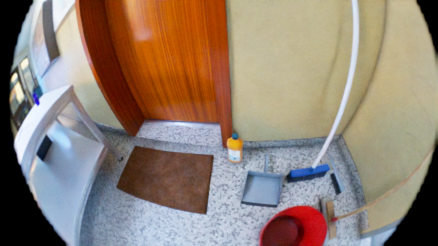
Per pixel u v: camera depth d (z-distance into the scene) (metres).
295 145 0.860
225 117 0.723
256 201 0.591
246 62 0.536
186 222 0.496
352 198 0.408
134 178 0.680
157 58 0.790
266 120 0.731
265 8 0.394
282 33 0.443
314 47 0.453
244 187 0.633
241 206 0.577
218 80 0.586
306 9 0.366
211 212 0.555
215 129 1.067
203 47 0.733
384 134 0.335
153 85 0.930
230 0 0.389
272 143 0.853
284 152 0.838
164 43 0.725
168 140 0.987
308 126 0.741
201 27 0.660
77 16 0.341
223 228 0.473
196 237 0.423
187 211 0.551
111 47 0.705
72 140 0.618
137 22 0.633
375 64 0.409
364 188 0.365
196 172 0.756
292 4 0.366
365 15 0.283
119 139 0.973
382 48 0.327
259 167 0.773
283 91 0.604
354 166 0.538
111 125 0.994
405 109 0.189
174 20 0.637
